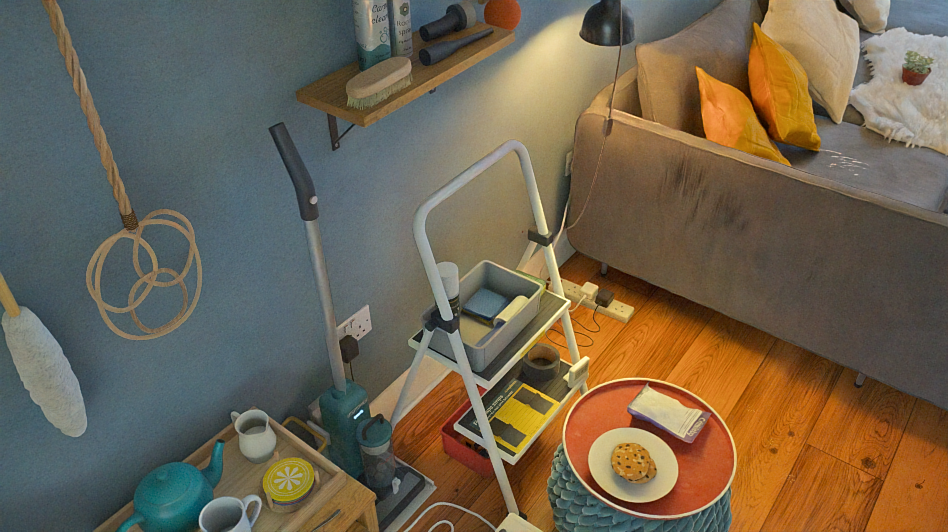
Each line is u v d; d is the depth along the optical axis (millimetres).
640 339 2507
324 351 1856
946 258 1863
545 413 1982
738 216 2160
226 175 1403
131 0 1132
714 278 2322
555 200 2599
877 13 3368
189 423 1572
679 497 1668
